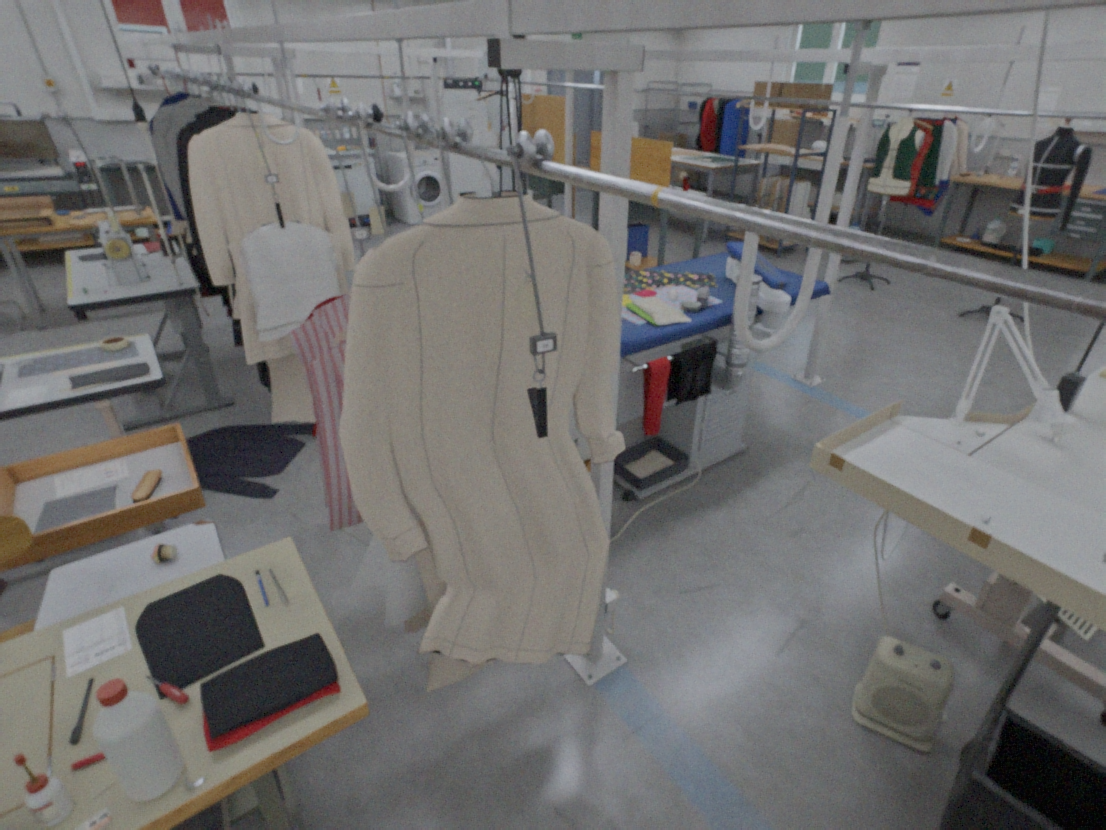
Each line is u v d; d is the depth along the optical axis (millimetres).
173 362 4300
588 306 1295
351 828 1726
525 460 1382
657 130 10061
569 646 1732
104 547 2682
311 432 3518
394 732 1970
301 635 1348
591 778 1857
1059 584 1388
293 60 7083
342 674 1265
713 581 2584
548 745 1944
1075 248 6695
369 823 1737
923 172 7025
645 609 2442
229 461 3248
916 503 1612
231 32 2927
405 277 1086
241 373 4176
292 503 2970
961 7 561
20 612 2372
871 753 1949
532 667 2194
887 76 7740
